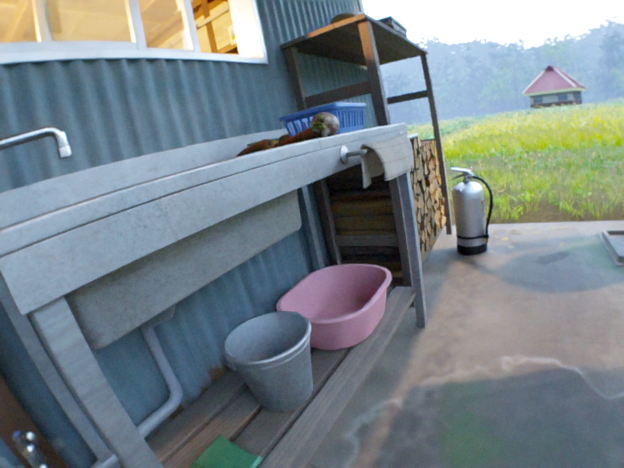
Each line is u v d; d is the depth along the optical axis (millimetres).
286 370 735
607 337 927
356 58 1757
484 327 1193
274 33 1307
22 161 564
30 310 229
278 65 1314
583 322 1040
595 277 1281
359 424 897
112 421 291
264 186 495
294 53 1309
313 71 1559
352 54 1643
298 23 1442
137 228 323
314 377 903
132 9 776
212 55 1010
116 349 748
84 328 322
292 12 1418
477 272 1625
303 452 658
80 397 267
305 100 1367
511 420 769
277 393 756
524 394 838
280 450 672
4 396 447
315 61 1587
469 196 1719
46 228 244
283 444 688
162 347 870
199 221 394
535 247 1727
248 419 790
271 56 1290
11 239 218
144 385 799
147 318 389
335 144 679
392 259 1490
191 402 933
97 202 286
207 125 1014
